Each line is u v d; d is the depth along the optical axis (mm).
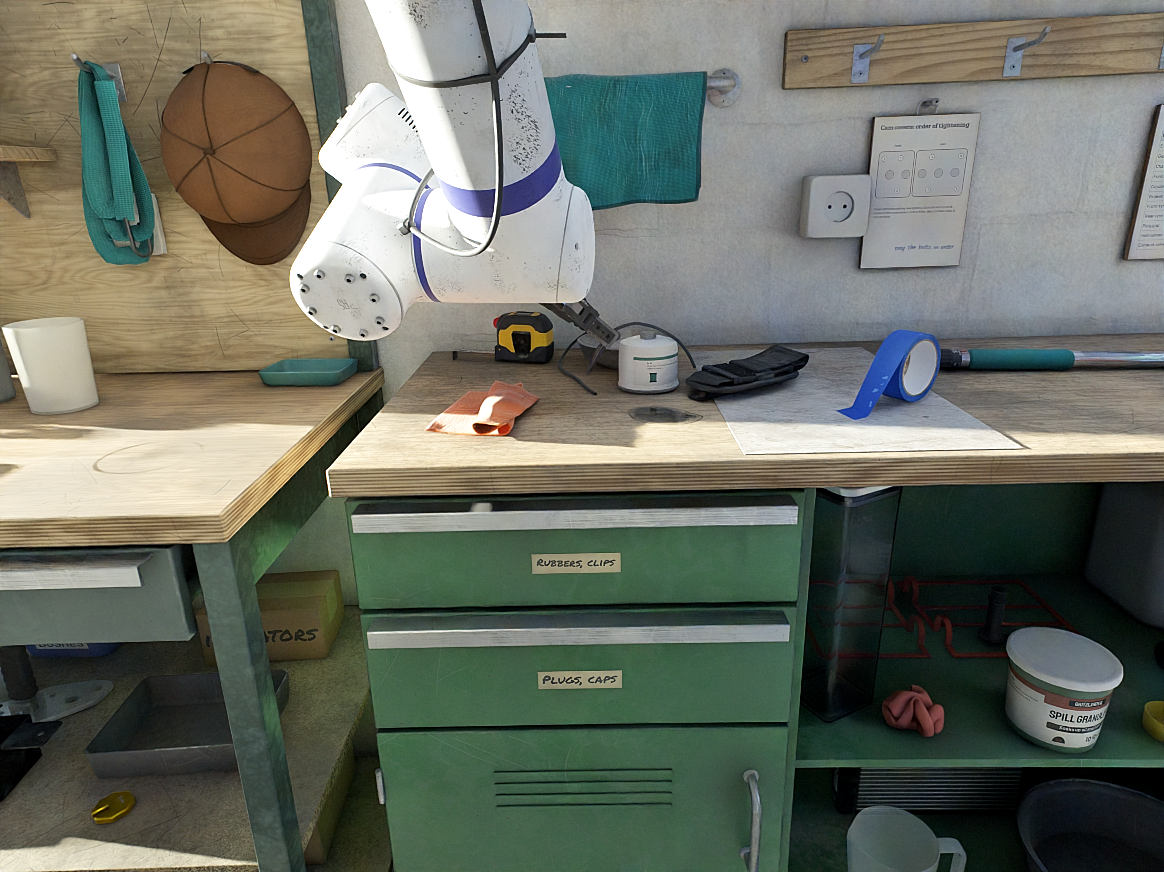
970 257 1121
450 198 581
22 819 890
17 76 1025
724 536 753
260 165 962
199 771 941
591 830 877
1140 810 1186
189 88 944
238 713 743
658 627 759
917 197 1084
